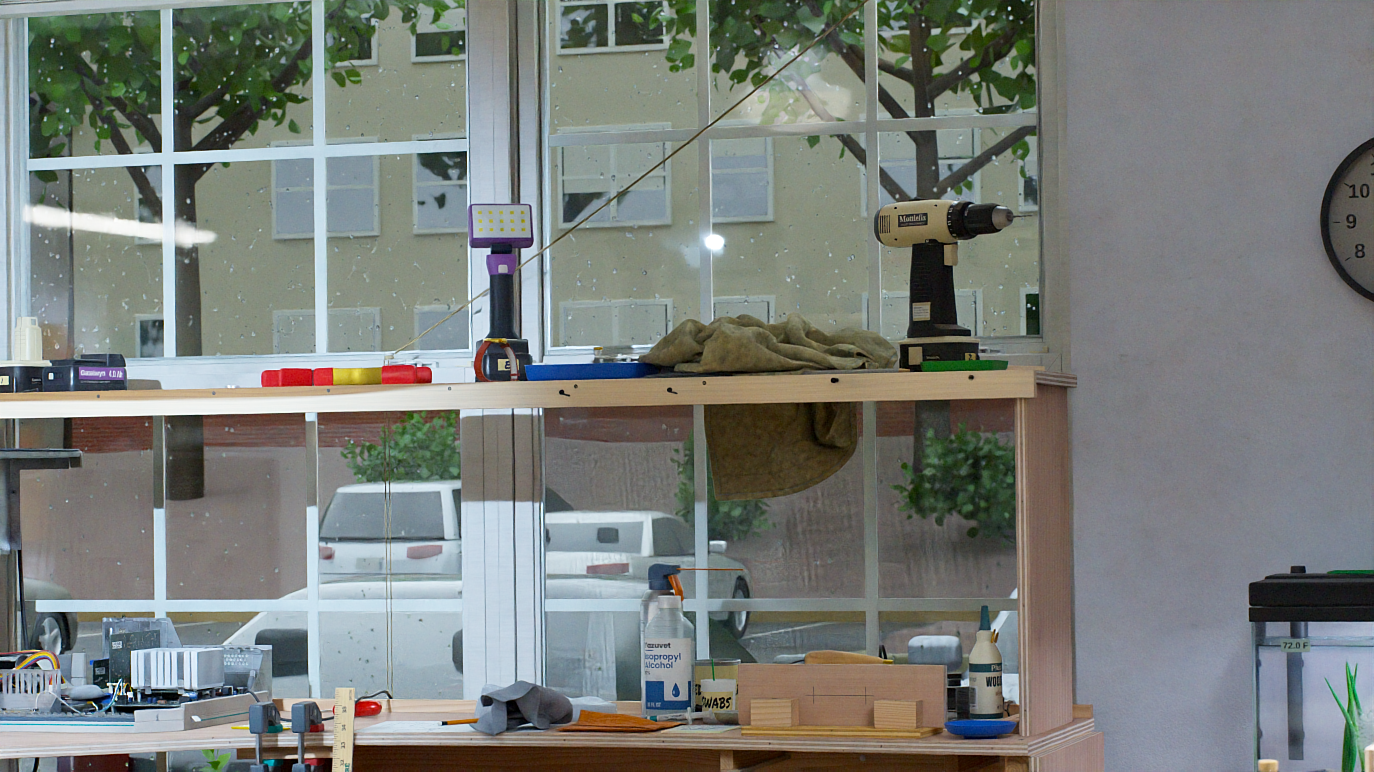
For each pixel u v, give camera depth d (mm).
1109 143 5038
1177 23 5010
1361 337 4921
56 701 5034
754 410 5081
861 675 4721
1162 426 5007
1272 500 4956
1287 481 4950
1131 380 5022
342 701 4890
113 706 5100
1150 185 5018
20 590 5544
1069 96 5057
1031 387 4634
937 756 5026
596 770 5188
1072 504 5096
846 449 5037
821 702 4741
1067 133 5057
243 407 4991
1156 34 5019
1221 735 4973
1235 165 4980
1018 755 4557
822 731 4691
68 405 5078
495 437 5379
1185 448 4996
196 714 5010
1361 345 4921
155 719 4950
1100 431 5035
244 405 4991
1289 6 4960
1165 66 5014
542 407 4850
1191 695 4987
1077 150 5052
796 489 5062
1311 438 4940
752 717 4742
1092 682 5032
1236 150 4980
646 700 5014
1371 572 4769
